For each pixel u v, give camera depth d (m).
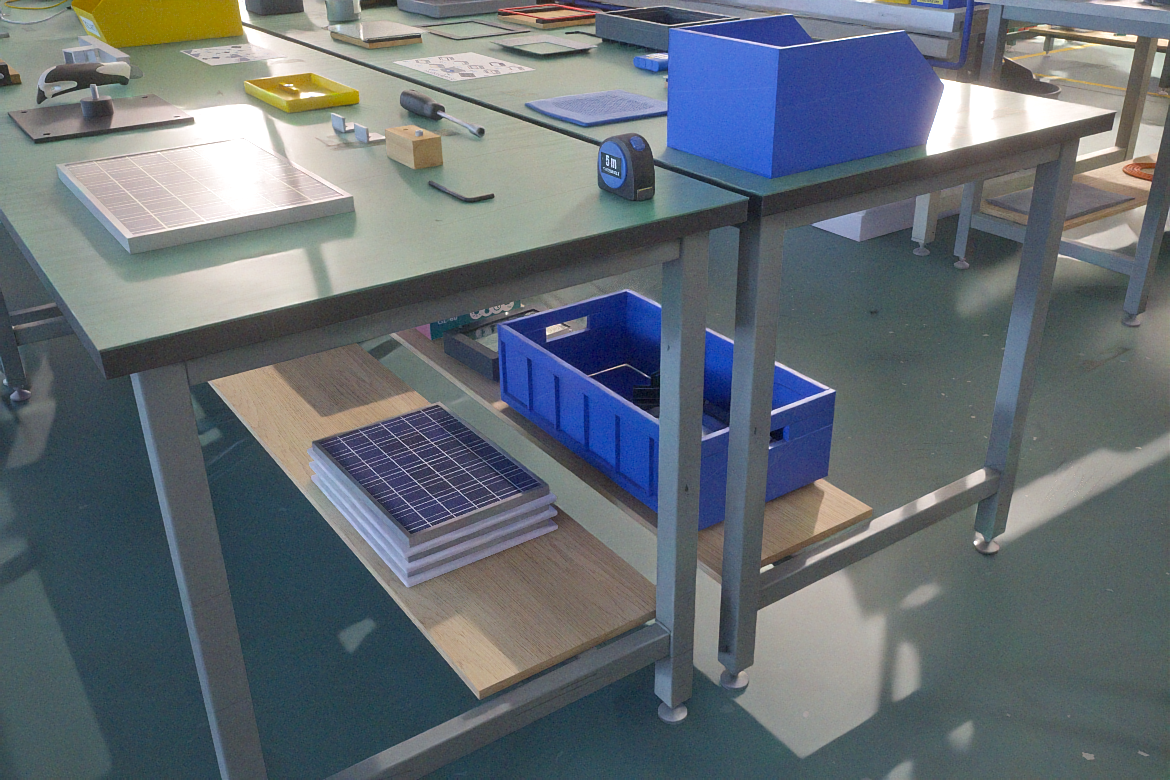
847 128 1.324
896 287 3.081
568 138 1.476
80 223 1.165
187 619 1.066
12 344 2.464
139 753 1.523
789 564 1.616
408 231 1.125
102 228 1.149
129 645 1.731
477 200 1.217
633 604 1.511
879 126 1.356
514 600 1.522
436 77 1.888
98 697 1.625
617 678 1.451
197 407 2.474
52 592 1.859
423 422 1.840
